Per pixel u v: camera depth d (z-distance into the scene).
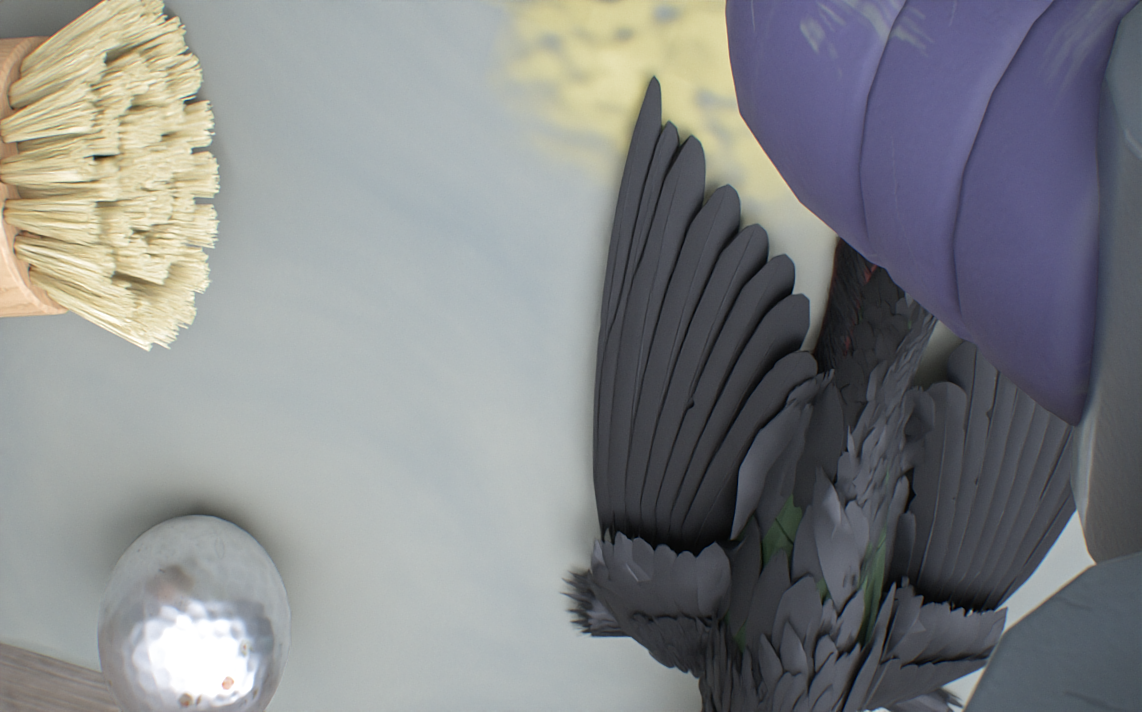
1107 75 0.082
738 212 0.390
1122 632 0.062
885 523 0.423
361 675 0.483
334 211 0.401
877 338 0.390
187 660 0.423
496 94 0.382
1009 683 0.061
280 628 0.437
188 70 0.378
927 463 0.418
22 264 0.356
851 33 0.094
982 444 0.416
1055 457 0.424
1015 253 0.087
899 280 0.098
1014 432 0.417
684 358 0.410
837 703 0.430
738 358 0.408
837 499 0.408
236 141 0.392
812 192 0.100
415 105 0.385
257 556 0.438
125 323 0.352
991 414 0.413
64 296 0.355
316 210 0.401
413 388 0.428
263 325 0.419
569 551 0.455
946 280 0.093
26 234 0.358
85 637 0.480
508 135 0.388
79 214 0.340
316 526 0.454
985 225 0.089
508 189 0.396
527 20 0.372
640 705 0.485
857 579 0.417
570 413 0.430
